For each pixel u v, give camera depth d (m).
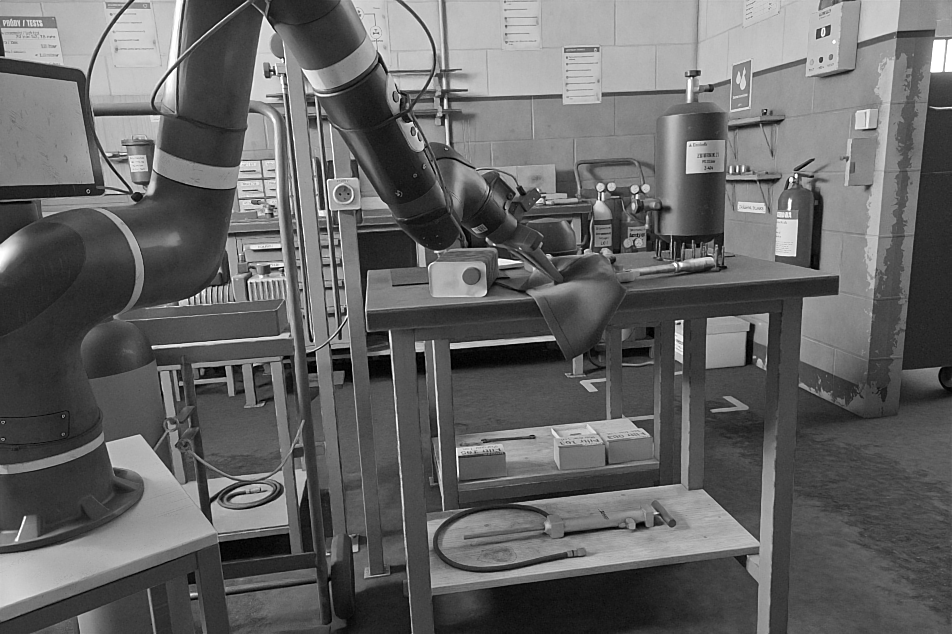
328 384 1.886
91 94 3.524
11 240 0.751
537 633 1.592
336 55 0.751
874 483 2.246
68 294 0.760
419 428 1.271
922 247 2.822
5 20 3.404
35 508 0.815
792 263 2.965
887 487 2.216
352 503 2.266
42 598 0.705
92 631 1.333
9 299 0.733
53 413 0.810
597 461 1.993
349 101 0.788
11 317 0.740
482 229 1.122
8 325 0.742
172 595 1.387
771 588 1.463
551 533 1.617
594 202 4.036
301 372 1.485
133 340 1.295
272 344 1.466
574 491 2.274
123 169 3.600
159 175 0.885
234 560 1.964
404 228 0.964
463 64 3.765
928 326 2.902
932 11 2.493
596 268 1.265
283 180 1.414
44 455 0.814
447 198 0.928
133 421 1.284
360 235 3.868
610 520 1.639
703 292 1.253
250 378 3.275
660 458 2.005
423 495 1.300
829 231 2.919
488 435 2.273
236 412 3.230
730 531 1.620
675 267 1.366
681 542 1.582
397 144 0.845
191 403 1.466
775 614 1.478
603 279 1.231
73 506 0.838
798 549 1.887
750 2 3.381
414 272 1.566
